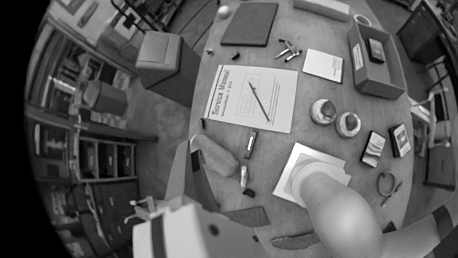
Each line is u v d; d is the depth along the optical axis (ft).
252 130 1.399
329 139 1.275
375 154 1.111
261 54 1.596
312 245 0.958
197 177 0.382
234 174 1.317
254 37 1.599
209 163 1.194
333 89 1.384
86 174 1.898
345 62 1.436
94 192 1.637
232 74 1.559
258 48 1.624
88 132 2.514
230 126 1.439
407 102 1.197
